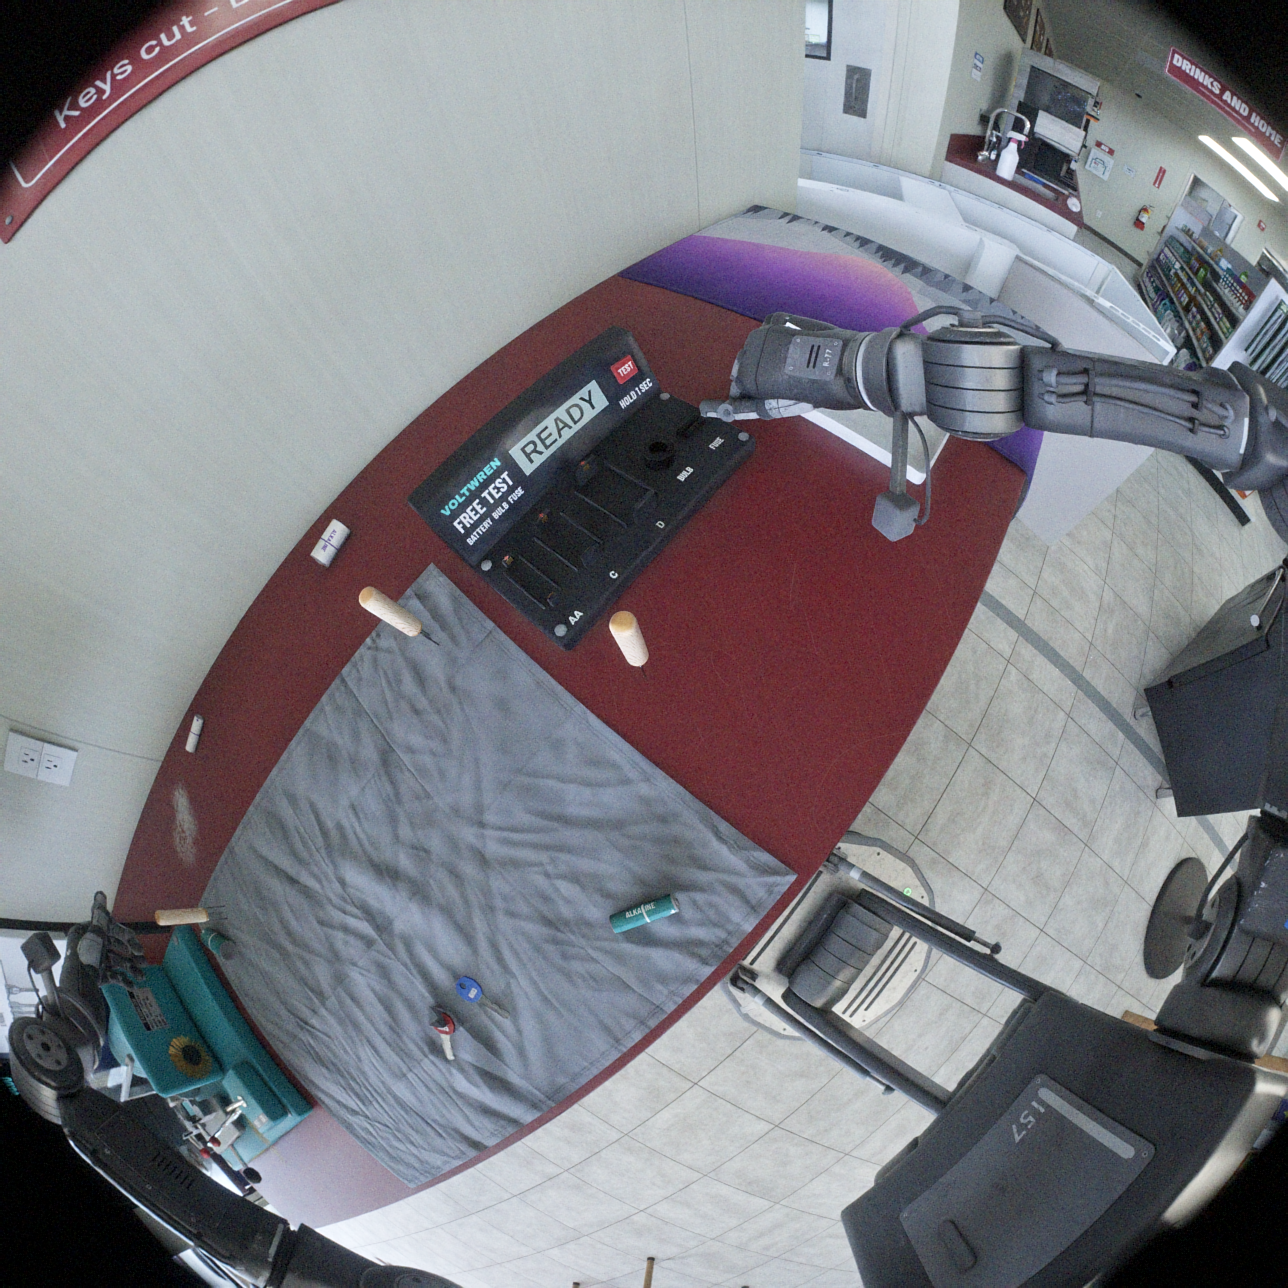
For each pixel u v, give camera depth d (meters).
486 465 0.345
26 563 0.122
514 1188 0.661
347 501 0.451
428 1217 0.530
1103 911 0.830
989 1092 0.158
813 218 0.834
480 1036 0.252
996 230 0.900
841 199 0.751
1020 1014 0.228
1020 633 1.204
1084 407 0.161
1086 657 1.143
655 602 0.370
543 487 0.387
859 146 1.172
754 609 0.360
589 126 0.336
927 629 0.341
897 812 1.077
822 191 0.749
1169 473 1.371
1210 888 0.108
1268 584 0.629
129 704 0.292
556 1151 0.747
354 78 0.127
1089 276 0.816
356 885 0.302
